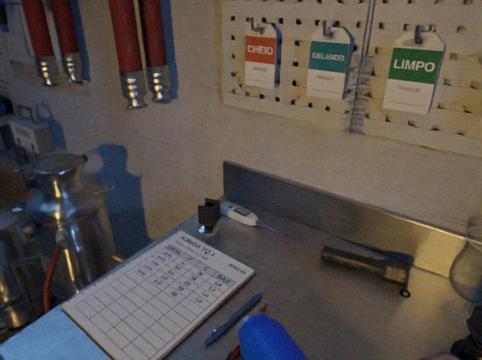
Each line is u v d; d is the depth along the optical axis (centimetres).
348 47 59.8
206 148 97.9
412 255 72.2
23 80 145.5
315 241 80.1
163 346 55.3
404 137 63.2
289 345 48.8
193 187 107.4
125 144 119.9
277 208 88.8
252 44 70.2
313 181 81.5
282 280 69.4
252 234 82.4
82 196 94.7
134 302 63.1
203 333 58.7
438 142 60.3
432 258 70.0
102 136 126.4
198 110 94.4
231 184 95.1
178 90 95.9
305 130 77.8
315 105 71.0
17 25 126.0
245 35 74.3
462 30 55.1
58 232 89.3
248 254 76.2
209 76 87.9
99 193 97.1
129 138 117.3
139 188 124.9
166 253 74.8
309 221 84.4
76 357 55.0
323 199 79.8
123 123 116.2
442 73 56.2
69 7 102.1
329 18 63.2
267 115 82.2
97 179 140.0
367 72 62.9
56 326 60.0
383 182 71.8
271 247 78.2
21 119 135.9
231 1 73.3
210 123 93.6
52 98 137.1
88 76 117.9
